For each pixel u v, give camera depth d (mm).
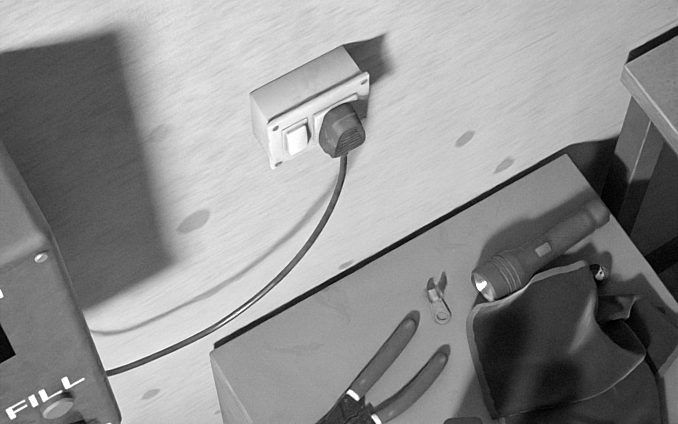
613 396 1609
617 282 1671
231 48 1207
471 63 1457
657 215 2159
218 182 1372
